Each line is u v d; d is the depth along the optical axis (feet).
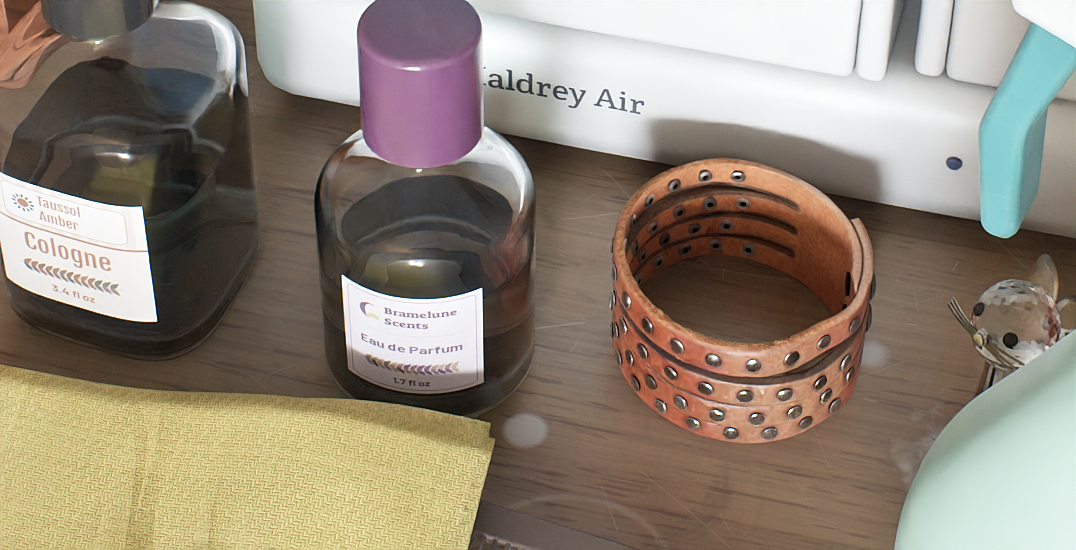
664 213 2.126
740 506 1.984
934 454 1.454
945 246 2.213
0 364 1.991
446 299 1.935
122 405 1.965
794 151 2.181
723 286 2.167
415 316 1.943
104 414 1.960
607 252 2.193
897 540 1.475
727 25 2.114
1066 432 1.347
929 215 2.242
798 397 1.995
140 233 1.968
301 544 1.860
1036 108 1.266
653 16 2.126
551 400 2.062
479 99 1.903
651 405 2.056
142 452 1.933
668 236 2.149
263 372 2.072
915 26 2.180
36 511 1.902
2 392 1.972
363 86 1.884
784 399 1.988
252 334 2.103
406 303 1.934
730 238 2.182
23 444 1.938
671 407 2.037
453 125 1.888
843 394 2.057
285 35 2.233
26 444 1.938
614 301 2.053
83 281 2.015
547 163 2.275
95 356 2.076
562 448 2.023
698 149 2.205
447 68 1.851
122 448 1.937
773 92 2.151
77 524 1.895
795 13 2.090
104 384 1.981
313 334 2.106
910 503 1.456
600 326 2.127
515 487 1.991
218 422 1.938
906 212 2.243
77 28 1.918
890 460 2.025
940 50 2.107
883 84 2.135
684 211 2.138
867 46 2.095
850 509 1.985
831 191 2.208
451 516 1.882
